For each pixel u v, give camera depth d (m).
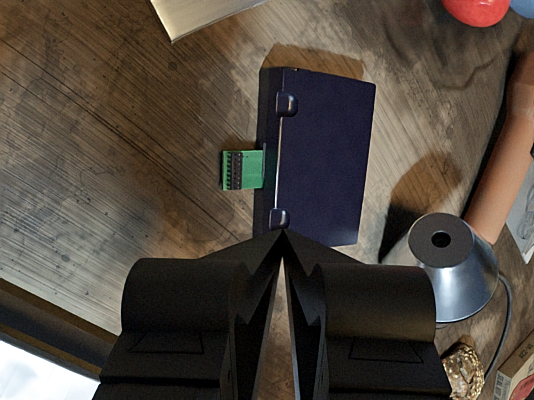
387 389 0.061
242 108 0.193
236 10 0.155
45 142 0.153
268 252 0.105
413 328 0.068
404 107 0.245
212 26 0.158
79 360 0.357
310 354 0.110
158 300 0.069
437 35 0.220
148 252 0.213
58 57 0.133
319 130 0.201
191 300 0.069
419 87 0.241
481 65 0.256
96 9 0.128
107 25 0.135
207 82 0.175
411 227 0.264
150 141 0.179
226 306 0.069
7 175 0.151
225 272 0.069
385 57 0.214
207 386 0.063
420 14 0.204
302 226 0.232
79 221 0.183
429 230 0.259
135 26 0.141
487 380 0.597
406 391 0.061
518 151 0.288
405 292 0.067
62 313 0.749
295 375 0.113
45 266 0.185
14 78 0.129
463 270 0.251
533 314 0.584
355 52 0.203
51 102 0.144
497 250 0.416
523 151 0.287
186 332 0.071
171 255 0.221
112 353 0.067
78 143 0.161
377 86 0.225
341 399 0.060
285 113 0.189
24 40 0.121
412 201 0.301
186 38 0.156
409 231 0.264
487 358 0.552
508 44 0.257
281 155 0.199
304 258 0.098
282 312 0.290
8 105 0.134
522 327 0.580
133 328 0.071
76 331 0.744
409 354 0.066
